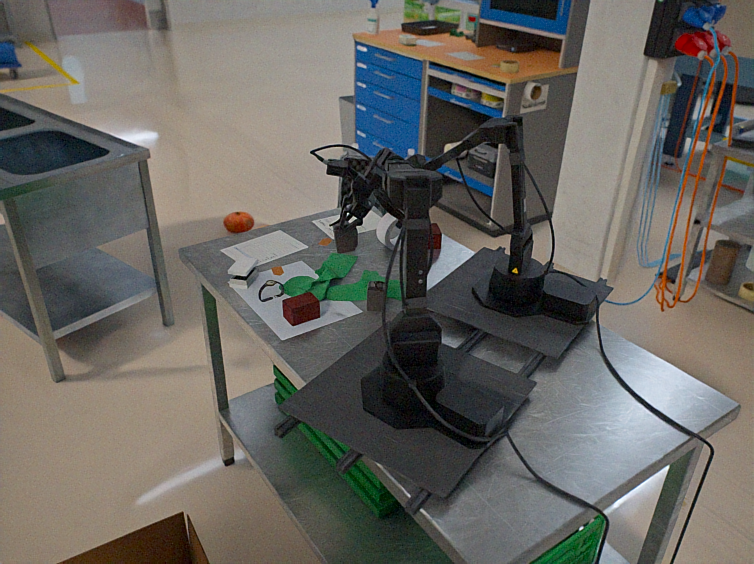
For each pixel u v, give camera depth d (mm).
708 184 3011
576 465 1195
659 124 3127
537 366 1437
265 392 2250
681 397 1368
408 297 1208
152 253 2851
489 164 3904
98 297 2857
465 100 3733
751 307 3017
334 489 1887
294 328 1554
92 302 2821
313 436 2011
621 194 3209
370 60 4376
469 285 1695
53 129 2857
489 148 3925
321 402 1288
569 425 1286
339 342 1509
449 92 4004
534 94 3523
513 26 3806
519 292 1581
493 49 4052
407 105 4181
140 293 2896
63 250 2509
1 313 2768
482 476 1166
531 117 3617
